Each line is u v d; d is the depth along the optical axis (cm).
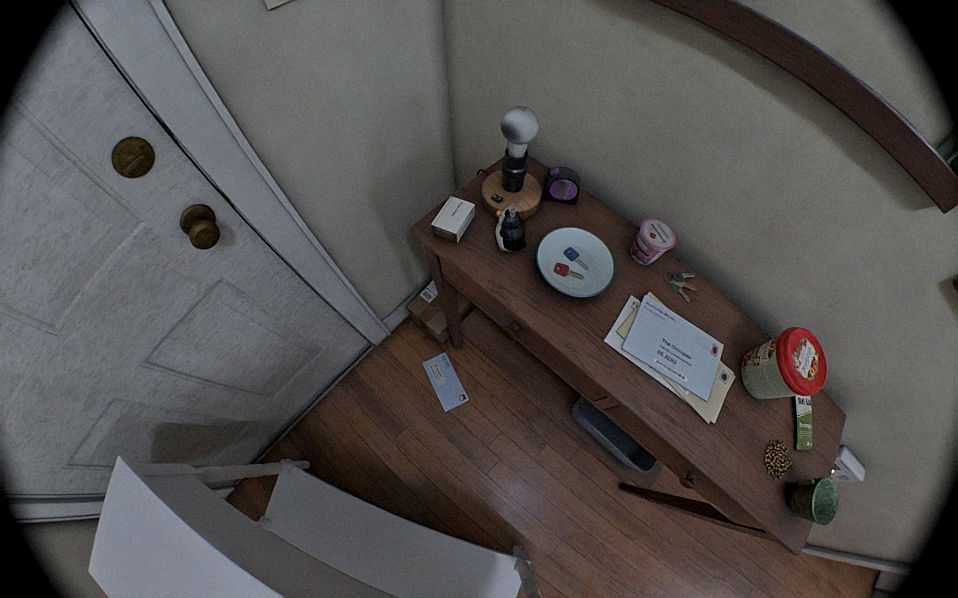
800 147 26.7
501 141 69.9
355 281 92.5
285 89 40.6
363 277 94.5
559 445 112.7
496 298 50.6
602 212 57.9
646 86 37.7
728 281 50.2
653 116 40.5
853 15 12.3
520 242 51.5
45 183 18.7
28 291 21.4
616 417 53.5
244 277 58.4
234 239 51.2
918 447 27.0
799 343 34.9
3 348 19.2
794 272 37.9
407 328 132.7
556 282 50.0
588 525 99.6
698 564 88.8
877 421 34.6
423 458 111.1
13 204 15.8
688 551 91.7
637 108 41.5
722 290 52.6
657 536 95.7
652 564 91.0
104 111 21.2
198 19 23.5
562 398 102.8
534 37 43.5
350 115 54.1
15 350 21.2
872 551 46.4
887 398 31.2
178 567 30.3
